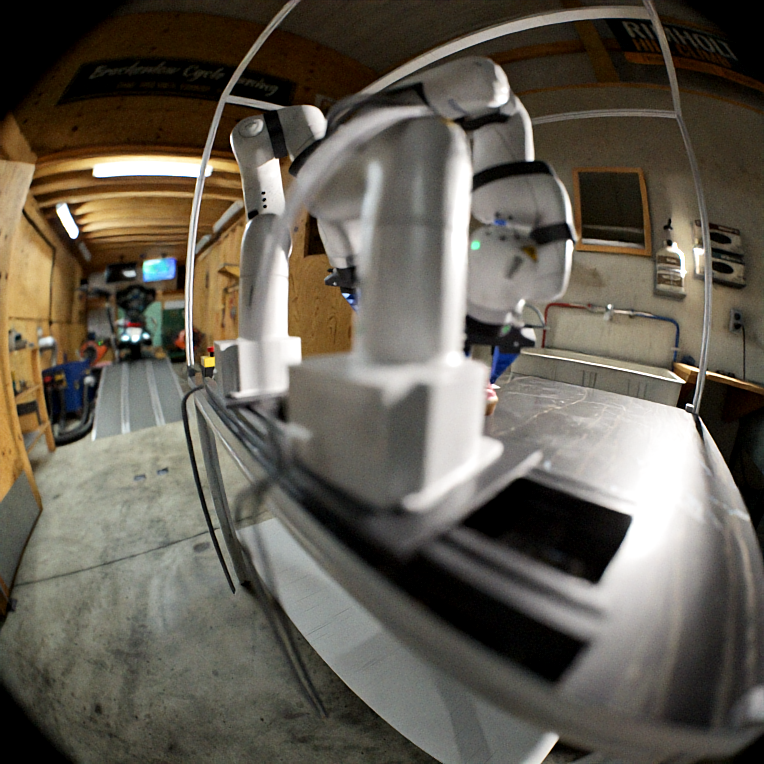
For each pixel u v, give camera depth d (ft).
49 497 3.115
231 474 5.671
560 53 2.932
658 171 2.655
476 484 0.674
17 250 2.595
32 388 3.746
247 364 1.300
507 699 0.387
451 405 0.601
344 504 0.577
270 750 1.153
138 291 13.972
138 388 9.322
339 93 5.597
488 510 0.771
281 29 3.252
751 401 1.895
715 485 0.769
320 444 0.656
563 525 0.689
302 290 5.758
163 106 2.733
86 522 3.067
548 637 0.344
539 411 1.730
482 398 0.732
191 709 1.267
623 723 0.183
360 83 5.869
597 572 0.511
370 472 0.563
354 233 1.421
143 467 5.280
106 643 1.432
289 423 0.732
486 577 0.422
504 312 1.130
